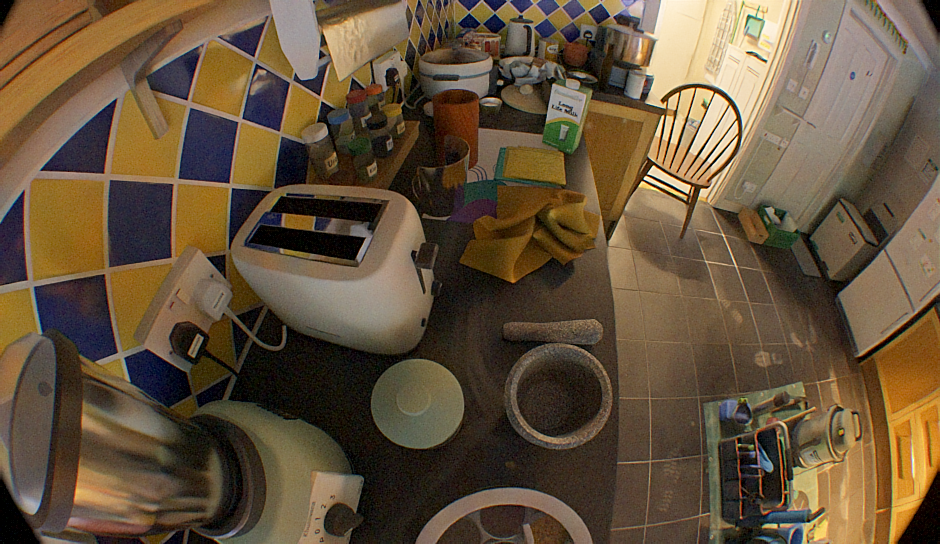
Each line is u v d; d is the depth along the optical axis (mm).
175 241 276
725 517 685
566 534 242
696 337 1331
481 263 533
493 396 394
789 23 791
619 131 1222
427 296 441
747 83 1418
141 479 72
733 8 1523
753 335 1287
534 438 277
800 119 1125
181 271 270
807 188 1610
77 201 127
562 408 356
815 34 707
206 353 291
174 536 169
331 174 556
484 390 400
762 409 916
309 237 347
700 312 1425
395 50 831
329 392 392
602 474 312
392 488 310
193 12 132
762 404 928
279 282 309
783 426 673
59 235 108
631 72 1036
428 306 453
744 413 958
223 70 290
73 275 128
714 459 906
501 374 415
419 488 312
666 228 1846
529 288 507
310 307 337
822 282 1464
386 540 261
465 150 562
